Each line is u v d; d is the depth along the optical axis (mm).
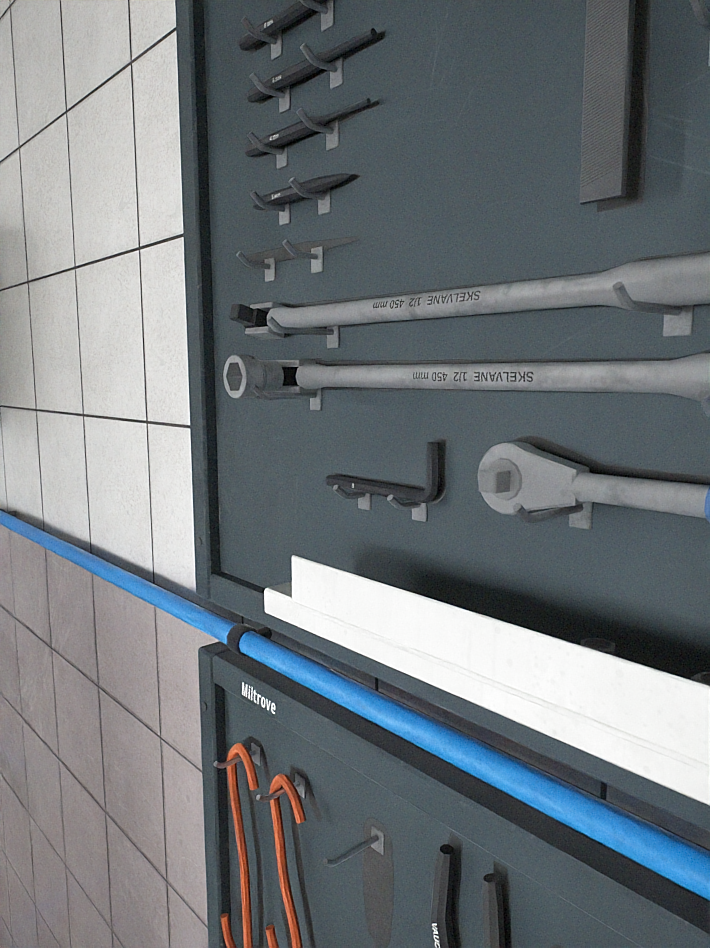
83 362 984
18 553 1300
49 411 1105
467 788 491
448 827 496
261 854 714
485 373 423
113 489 947
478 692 413
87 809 1146
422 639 426
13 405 1239
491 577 461
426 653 426
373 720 529
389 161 494
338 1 517
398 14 476
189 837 872
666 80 350
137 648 937
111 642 1003
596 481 372
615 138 351
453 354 468
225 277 665
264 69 591
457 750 467
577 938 437
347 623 479
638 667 323
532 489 400
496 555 456
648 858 370
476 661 396
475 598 473
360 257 525
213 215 670
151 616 895
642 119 360
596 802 401
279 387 566
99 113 871
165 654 875
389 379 485
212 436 701
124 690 984
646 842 373
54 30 951
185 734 854
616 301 360
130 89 805
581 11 380
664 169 355
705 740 303
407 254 490
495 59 422
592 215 386
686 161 347
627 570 390
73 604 1105
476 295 424
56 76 961
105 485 966
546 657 360
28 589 1274
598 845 431
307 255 552
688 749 309
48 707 1251
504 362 437
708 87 336
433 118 462
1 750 1530
